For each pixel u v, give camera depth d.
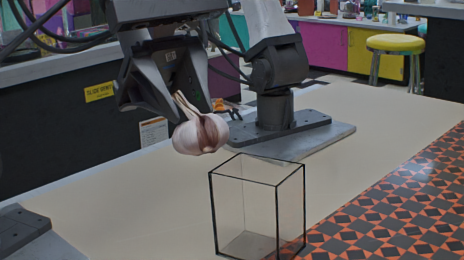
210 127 0.518
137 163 0.808
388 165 0.749
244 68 5.070
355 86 1.148
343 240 0.569
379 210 0.625
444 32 2.095
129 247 0.581
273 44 0.797
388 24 4.205
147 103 0.562
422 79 4.409
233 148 0.827
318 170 0.748
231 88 3.949
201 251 0.568
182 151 0.513
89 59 1.342
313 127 0.882
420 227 0.581
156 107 0.546
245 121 0.936
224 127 0.513
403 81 4.221
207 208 0.661
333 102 1.046
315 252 0.551
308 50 4.784
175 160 0.812
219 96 3.878
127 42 0.577
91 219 0.646
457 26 2.044
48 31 0.522
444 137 0.834
